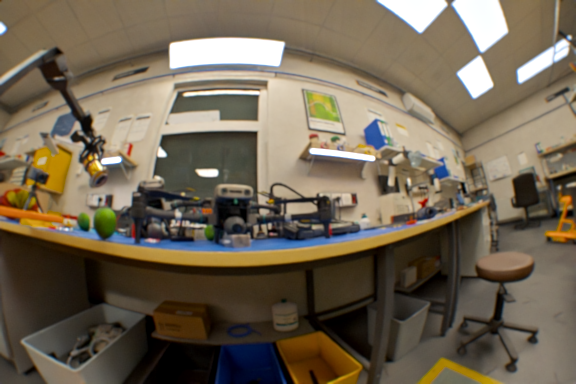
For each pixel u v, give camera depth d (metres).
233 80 1.332
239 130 1.283
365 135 1.489
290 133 1.304
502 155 1.787
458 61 1.104
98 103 0.809
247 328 0.741
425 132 2.106
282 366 0.568
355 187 1.350
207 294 0.866
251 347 0.577
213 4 0.791
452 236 0.574
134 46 0.846
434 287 1.064
